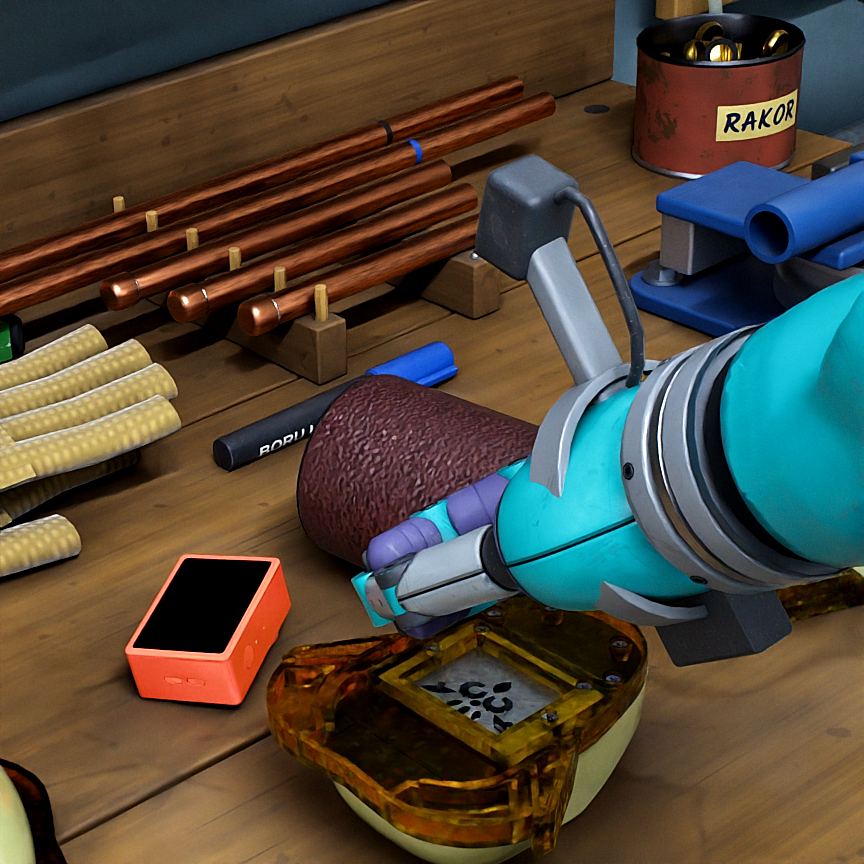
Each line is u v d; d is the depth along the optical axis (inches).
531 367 34.90
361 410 28.06
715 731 25.21
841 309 14.94
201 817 24.68
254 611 26.71
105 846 24.36
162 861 24.01
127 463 32.64
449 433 27.08
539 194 18.15
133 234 39.03
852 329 13.91
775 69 40.72
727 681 26.13
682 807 23.95
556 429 18.17
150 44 41.01
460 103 43.07
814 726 25.10
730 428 15.89
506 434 26.78
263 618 27.00
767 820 23.59
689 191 35.62
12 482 30.04
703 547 16.70
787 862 22.91
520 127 46.02
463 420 27.26
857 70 55.95
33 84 39.66
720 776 24.40
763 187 35.45
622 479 17.37
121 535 31.08
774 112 41.17
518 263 18.57
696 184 35.89
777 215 31.99
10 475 30.08
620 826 23.75
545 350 35.45
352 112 43.69
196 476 32.55
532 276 18.60
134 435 30.78
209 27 41.76
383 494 27.27
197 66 41.16
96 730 26.53
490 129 41.86
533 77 46.71
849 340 13.97
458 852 22.53
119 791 25.31
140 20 40.64
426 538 21.24
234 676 26.13
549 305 18.54
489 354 35.53
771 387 15.37
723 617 18.05
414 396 28.05
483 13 44.96
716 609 18.09
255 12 42.34
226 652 26.00
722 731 25.19
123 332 37.94
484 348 35.77
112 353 32.96
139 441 30.85
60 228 40.11
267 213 38.99
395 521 27.14
